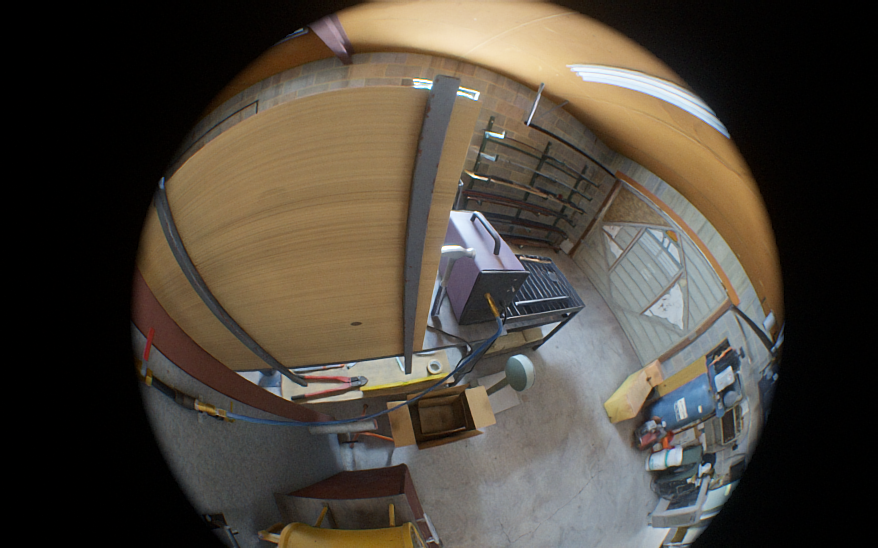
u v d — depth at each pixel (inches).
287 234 7.75
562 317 58.93
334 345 19.02
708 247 33.37
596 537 24.34
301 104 2.48
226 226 4.53
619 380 77.16
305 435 24.50
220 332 9.38
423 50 19.86
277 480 10.68
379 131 5.59
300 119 3.15
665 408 51.63
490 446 50.13
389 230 10.68
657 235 67.95
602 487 41.44
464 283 26.38
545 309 46.82
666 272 68.33
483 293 24.81
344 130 4.83
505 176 92.73
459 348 68.61
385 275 13.64
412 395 41.06
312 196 6.87
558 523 32.76
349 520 10.63
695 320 50.45
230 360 13.09
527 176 94.61
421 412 51.78
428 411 52.47
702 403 28.40
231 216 4.41
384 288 14.72
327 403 45.58
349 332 17.98
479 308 27.70
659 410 55.24
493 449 49.66
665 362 70.84
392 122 5.39
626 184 77.00
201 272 4.63
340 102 3.46
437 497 37.46
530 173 92.91
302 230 8.11
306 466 19.75
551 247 133.26
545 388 66.33
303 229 8.10
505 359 70.24
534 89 42.54
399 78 33.00
